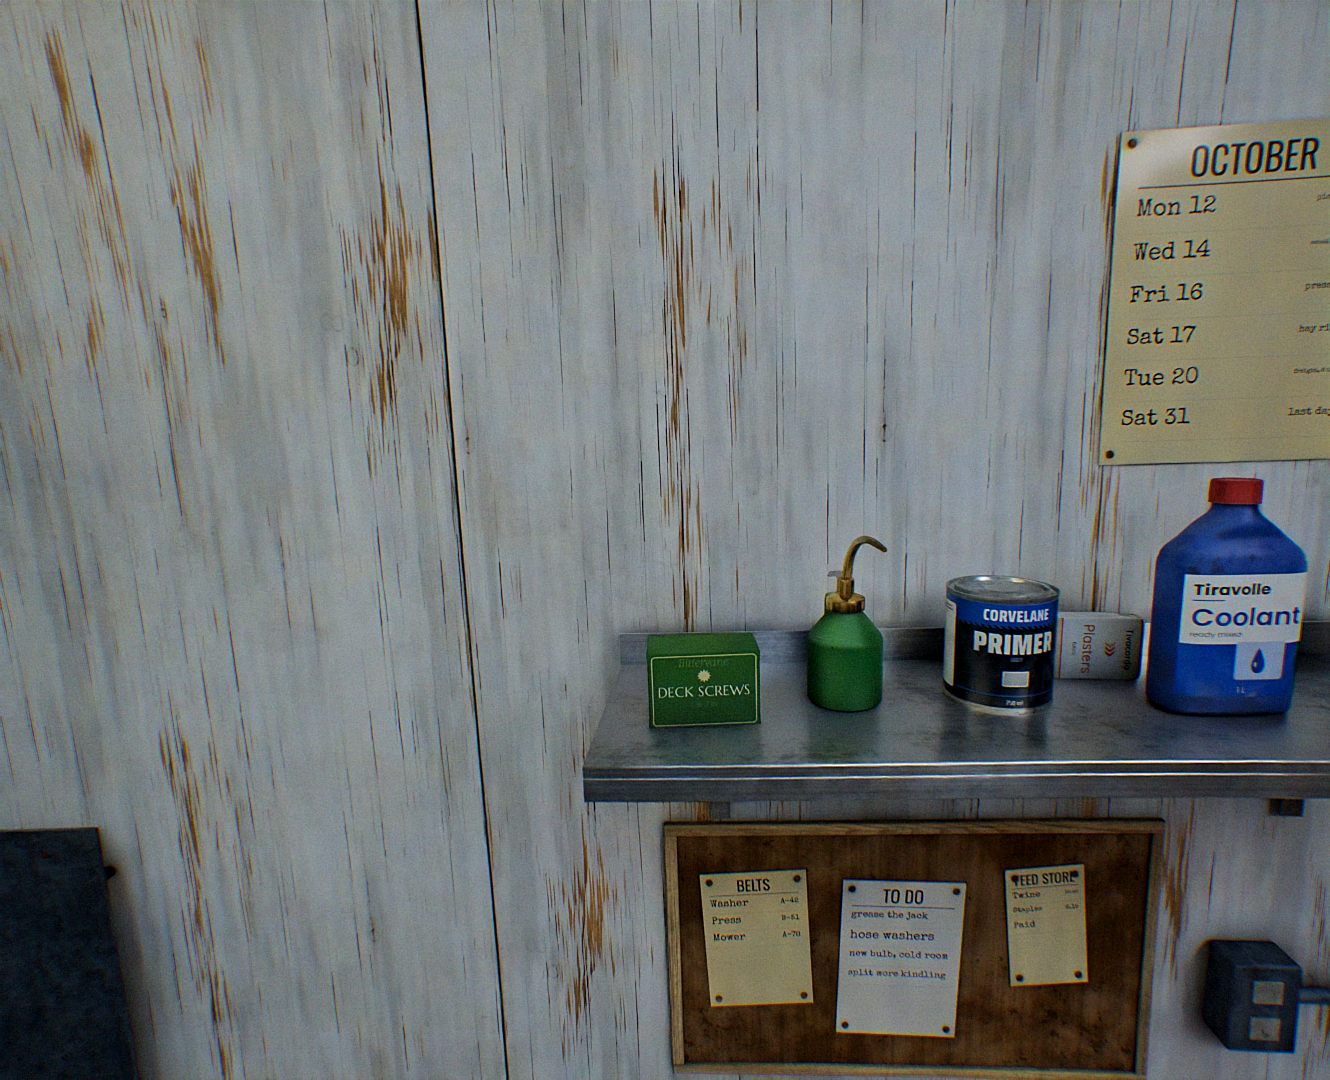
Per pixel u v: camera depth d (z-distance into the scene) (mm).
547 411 811
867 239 765
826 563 827
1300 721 633
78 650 886
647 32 740
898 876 884
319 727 890
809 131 749
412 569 850
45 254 805
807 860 885
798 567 830
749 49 738
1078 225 754
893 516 815
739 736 639
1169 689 651
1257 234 745
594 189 768
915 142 747
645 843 898
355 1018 961
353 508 840
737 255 774
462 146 766
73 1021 907
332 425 824
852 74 738
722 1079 953
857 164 753
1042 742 606
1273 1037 855
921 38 730
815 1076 946
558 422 813
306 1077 980
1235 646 631
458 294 793
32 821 930
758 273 776
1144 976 887
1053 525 809
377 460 829
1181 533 653
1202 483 794
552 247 780
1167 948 892
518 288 789
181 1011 970
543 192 771
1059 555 814
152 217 793
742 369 794
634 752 614
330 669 876
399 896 927
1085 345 774
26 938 889
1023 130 740
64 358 824
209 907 941
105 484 848
